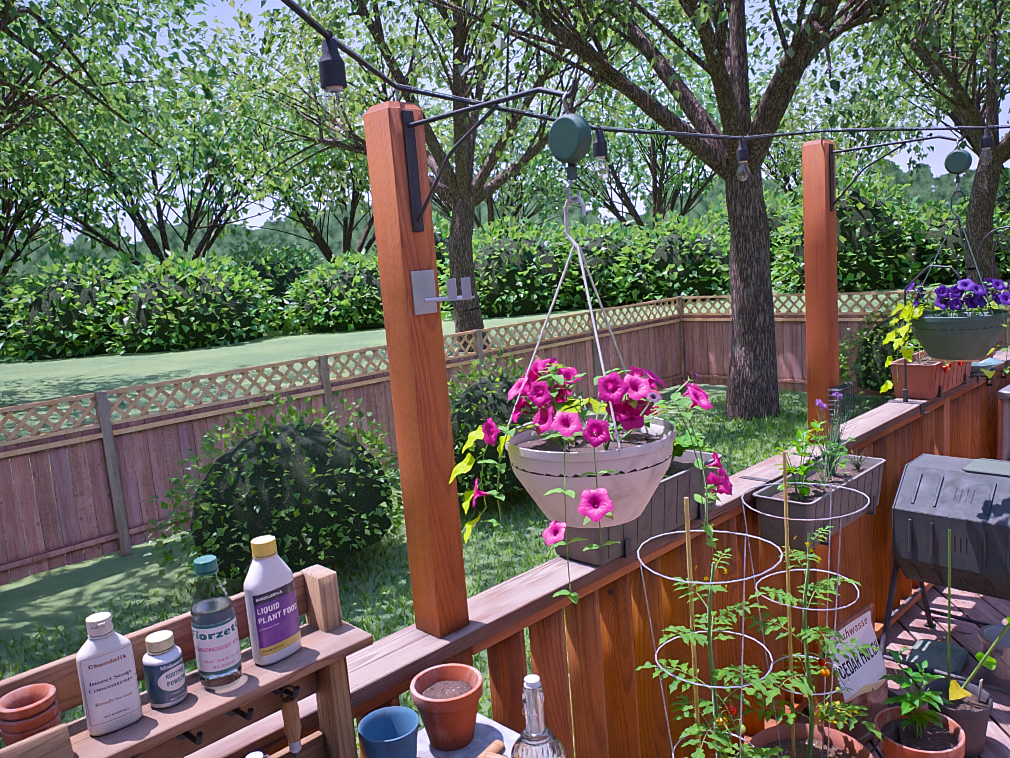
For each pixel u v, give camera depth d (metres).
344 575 6.556
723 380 13.208
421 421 1.711
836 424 2.846
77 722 1.201
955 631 3.655
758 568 2.769
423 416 1.714
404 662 1.692
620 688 2.308
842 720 2.209
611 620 2.280
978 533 3.001
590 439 1.219
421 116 1.667
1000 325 2.642
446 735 1.576
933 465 3.247
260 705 1.403
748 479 2.764
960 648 3.436
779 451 9.182
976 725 2.756
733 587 2.677
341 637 1.407
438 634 1.783
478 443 7.500
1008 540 2.927
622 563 2.185
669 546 2.384
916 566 3.219
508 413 7.615
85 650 1.142
